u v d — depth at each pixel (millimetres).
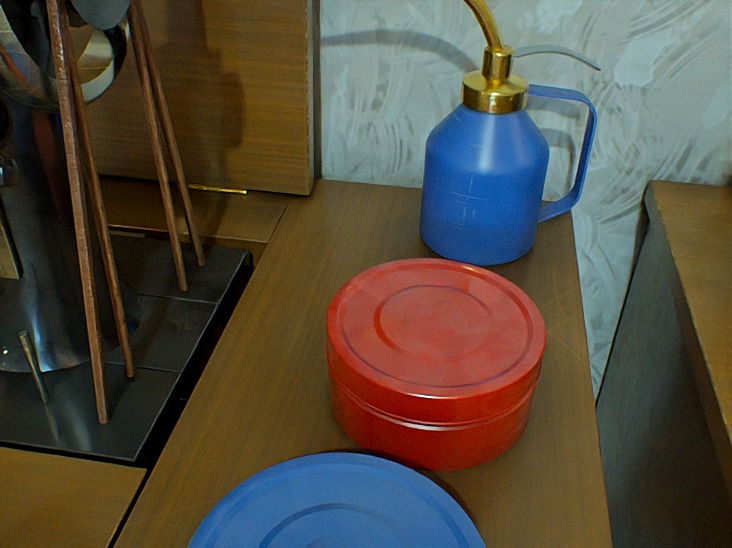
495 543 308
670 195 512
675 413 437
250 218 517
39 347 386
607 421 613
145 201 534
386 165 573
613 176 546
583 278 601
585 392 381
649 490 473
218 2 473
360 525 259
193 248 459
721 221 484
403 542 253
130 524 313
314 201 537
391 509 265
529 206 455
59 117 340
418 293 369
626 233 571
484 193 439
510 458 345
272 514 263
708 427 381
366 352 334
